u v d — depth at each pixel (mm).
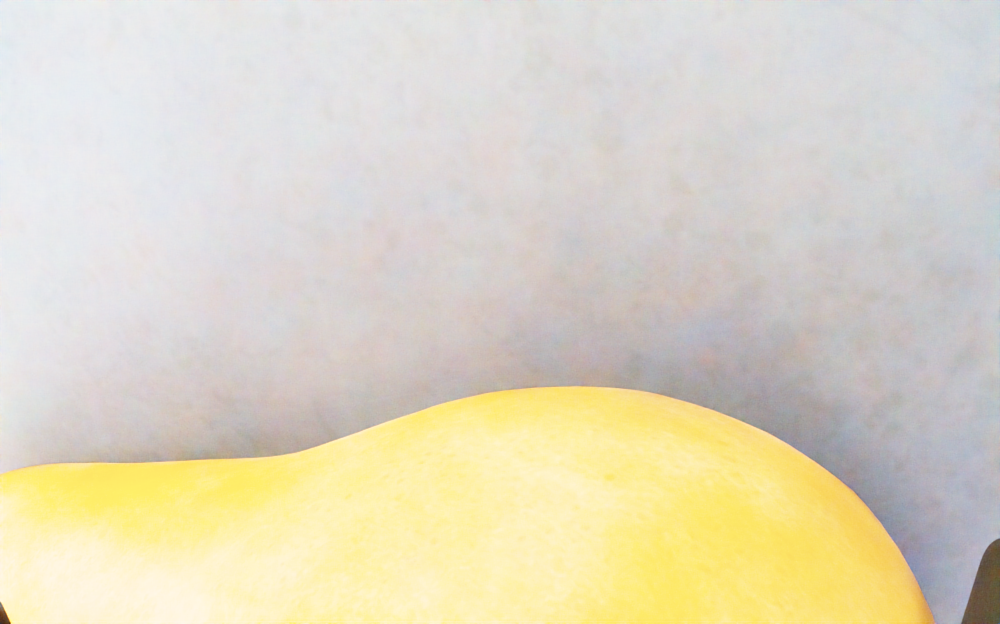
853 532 66
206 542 71
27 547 87
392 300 93
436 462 62
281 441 108
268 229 89
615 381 96
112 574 77
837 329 88
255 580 62
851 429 95
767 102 75
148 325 99
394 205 86
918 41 69
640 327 91
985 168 75
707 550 57
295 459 77
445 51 76
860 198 79
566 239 86
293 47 77
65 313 100
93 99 82
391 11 74
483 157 82
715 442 65
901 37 69
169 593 70
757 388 94
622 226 84
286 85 79
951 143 75
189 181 87
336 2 74
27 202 90
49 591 81
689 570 56
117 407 108
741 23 71
